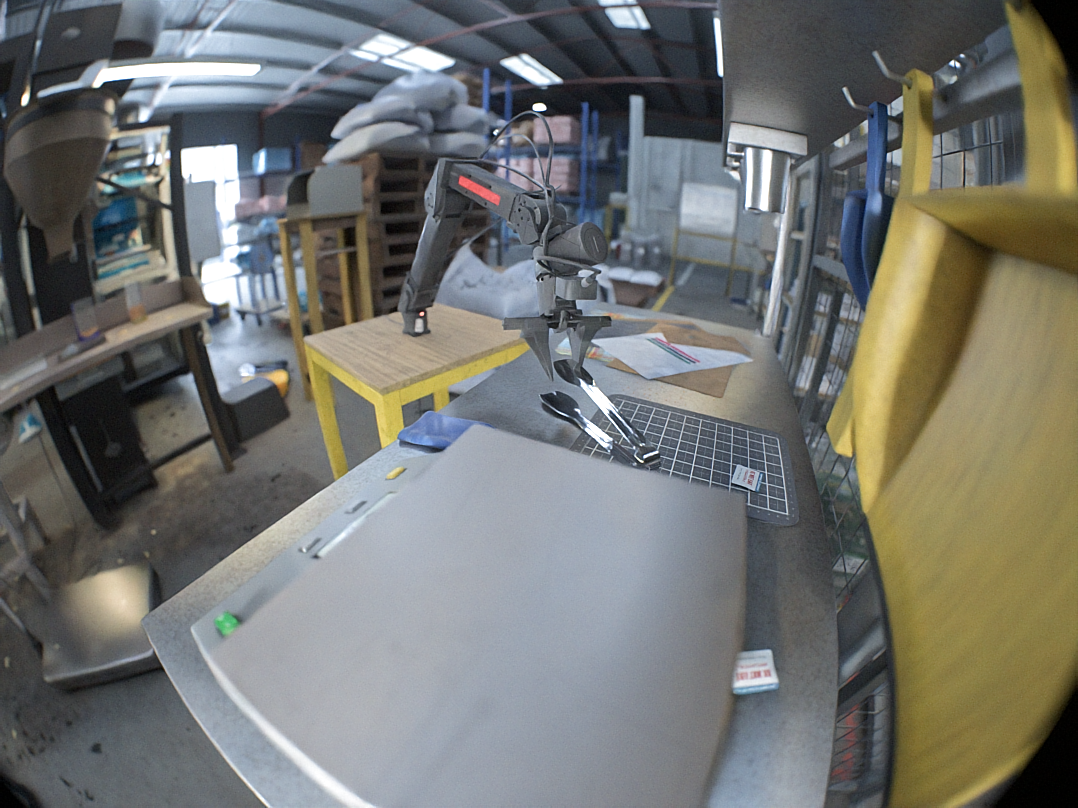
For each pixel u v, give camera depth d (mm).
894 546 144
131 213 1813
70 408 990
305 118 11796
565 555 204
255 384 2040
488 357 889
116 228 1721
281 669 127
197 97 7183
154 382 2210
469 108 2577
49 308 829
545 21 7868
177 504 1373
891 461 175
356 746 102
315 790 131
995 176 361
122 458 1264
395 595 176
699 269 8512
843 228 266
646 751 102
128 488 1330
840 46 160
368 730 109
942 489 117
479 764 101
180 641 203
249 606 204
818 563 292
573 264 444
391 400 719
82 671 440
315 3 5210
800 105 330
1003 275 83
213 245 1484
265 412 2011
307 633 148
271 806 110
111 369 896
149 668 624
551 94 13806
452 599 176
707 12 5478
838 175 1090
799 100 315
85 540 999
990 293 96
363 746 102
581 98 14962
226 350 3229
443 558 201
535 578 190
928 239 127
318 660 136
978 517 81
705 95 11252
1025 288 65
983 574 63
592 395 506
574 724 117
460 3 6608
